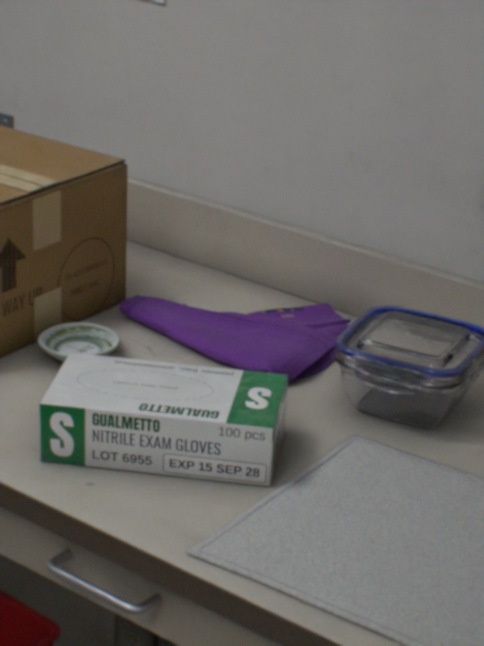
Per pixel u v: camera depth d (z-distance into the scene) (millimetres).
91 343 1803
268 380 1595
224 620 1422
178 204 2068
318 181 1946
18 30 2202
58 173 1810
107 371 1598
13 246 1737
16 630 2154
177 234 2086
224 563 1386
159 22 2032
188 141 2063
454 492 1525
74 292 1854
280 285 1998
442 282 1837
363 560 1401
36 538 1563
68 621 2366
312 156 1940
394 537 1441
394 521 1468
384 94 1844
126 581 1494
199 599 1378
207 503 1491
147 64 2067
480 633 1303
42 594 2431
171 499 1495
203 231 2054
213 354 1784
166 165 2101
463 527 1463
